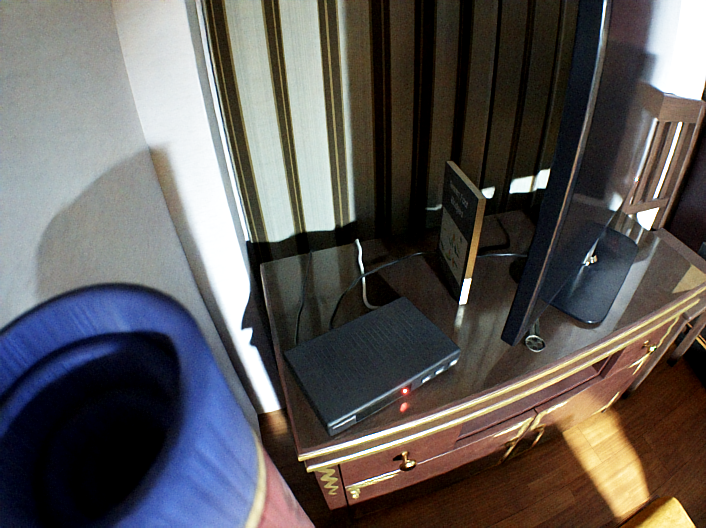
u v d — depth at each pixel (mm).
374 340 563
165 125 575
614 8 208
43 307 114
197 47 572
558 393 772
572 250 441
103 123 393
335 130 829
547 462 980
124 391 131
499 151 1002
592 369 809
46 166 254
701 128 1165
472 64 819
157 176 625
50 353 118
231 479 99
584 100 249
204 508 84
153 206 574
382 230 1042
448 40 751
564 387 781
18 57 201
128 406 126
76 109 317
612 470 915
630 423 1029
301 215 970
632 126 448
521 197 1145
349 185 953
